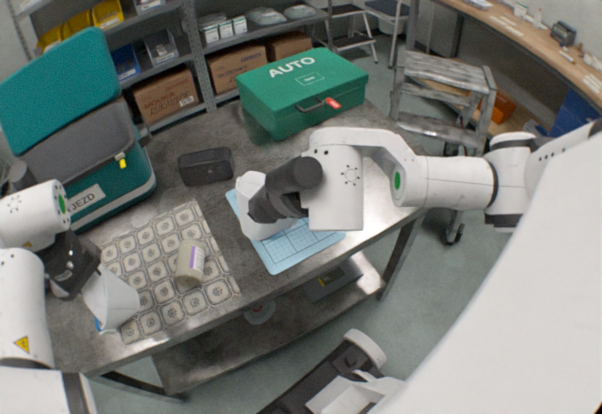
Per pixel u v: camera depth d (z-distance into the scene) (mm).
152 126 2072
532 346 52
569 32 1176
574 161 95
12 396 129
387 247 1558
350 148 376
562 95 1622
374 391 465
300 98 813
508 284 75
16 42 1363
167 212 748
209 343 1123
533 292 65
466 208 395
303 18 2083
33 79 624
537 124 1737
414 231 940
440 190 377
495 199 385
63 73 666
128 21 1478
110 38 1818
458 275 1431
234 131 910
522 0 1520
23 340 192
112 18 1431
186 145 890
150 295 620
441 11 2289
